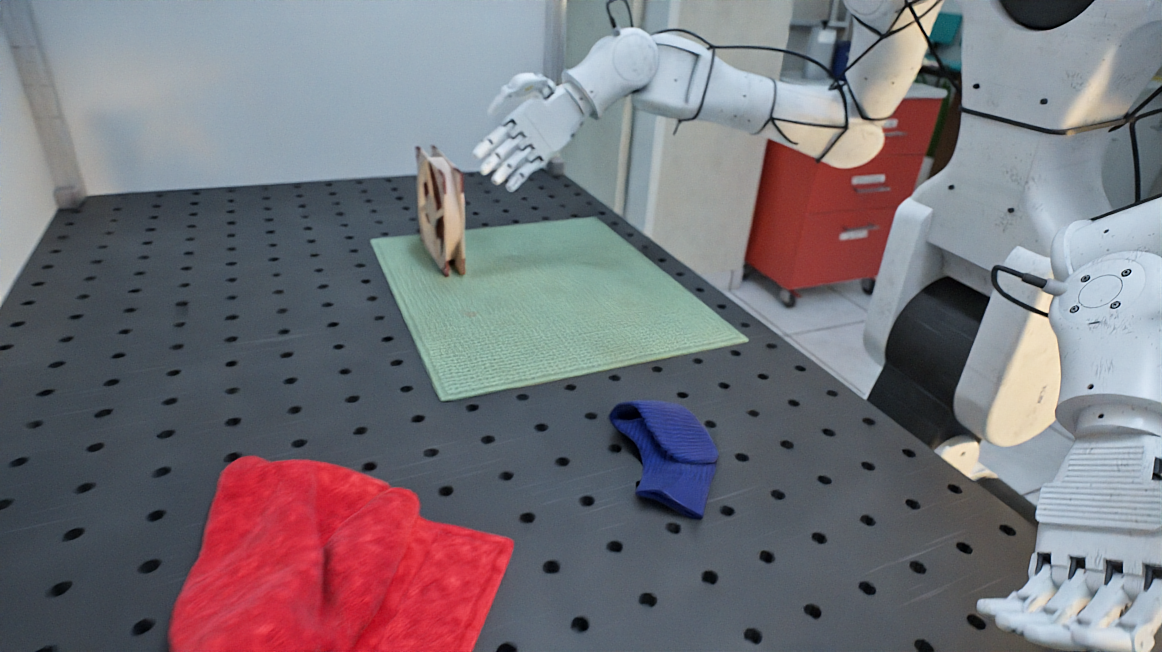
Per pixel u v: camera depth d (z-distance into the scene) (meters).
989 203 0.702
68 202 1.008
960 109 0.708
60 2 0.946
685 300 0.874
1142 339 0.419
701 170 2.465
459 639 0.428
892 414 0.849
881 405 0.865
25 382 0.636
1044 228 0.657
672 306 0.857
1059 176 0.660
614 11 2.395
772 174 2.592
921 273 0.816
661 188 2.432
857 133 0.982
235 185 1.148
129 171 1.074
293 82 1.113
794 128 0.981
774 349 0.784
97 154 1.046
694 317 0.835
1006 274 0.687
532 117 0.898
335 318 0.779
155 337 0.719
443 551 0.488
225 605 0.407
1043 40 0.613
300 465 0.491
